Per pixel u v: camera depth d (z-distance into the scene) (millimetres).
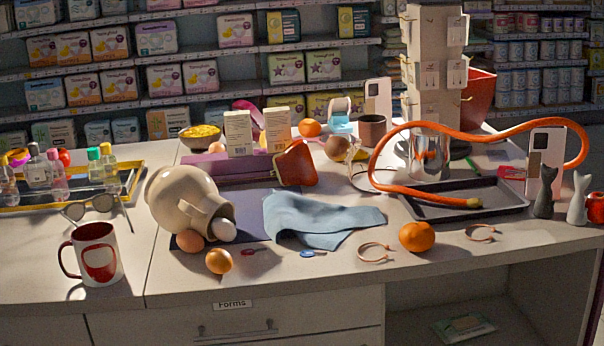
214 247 1110
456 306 1577
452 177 1370
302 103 4203
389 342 1451
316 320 1065
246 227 1179
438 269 1018
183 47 4303
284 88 4198
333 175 1426
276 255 1069
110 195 1283
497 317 1509
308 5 4391
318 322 1067
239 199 1315
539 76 4389
